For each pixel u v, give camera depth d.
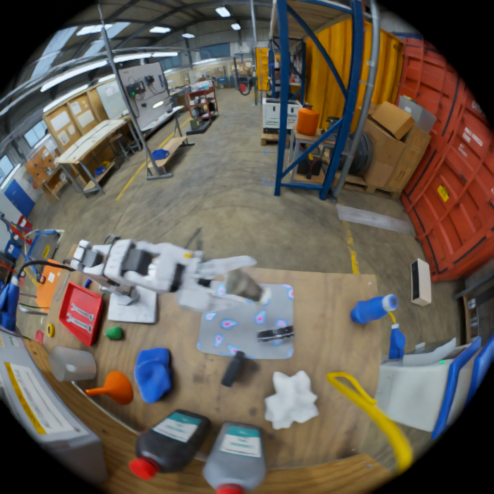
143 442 0.101
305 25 0.328
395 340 0.376
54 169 2.507
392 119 0.900
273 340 0.303
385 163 1.256
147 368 0.279
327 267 1.278
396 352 0.353
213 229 1.595
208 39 4.905
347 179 1.641
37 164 1.918
